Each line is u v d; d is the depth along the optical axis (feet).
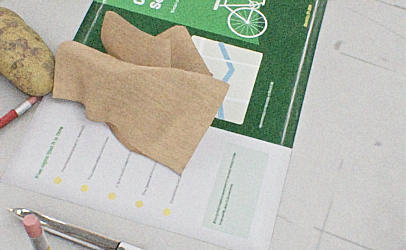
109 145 1.711
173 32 1.786
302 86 1.867
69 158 1.680
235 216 1.626
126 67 1.618
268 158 1.725
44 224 1.541
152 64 1.660
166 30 1.792
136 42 1.632
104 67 1.626
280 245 1.593
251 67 1.891
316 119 1.808
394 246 1.615
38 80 1.702
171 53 1.798
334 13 2.036
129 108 1.669
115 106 1.677
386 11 2.058
